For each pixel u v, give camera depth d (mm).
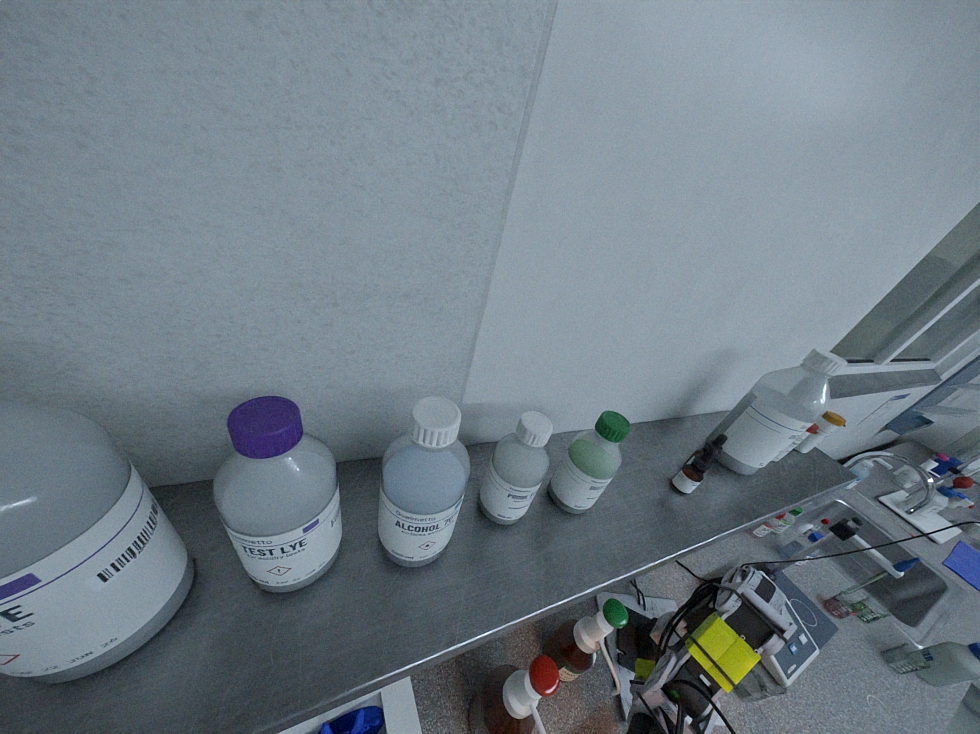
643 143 279
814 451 681
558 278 336
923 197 490
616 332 424
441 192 246
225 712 212
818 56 288
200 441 302
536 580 328
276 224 221
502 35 203
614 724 638
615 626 530
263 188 207
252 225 217
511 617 296
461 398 397
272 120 190
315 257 242
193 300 231
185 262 216
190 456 308
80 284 204
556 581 332
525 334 367
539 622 750
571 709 641
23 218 178
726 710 701
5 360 213
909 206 491
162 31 157
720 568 987
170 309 229
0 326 202
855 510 1382
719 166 322
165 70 165
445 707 600
